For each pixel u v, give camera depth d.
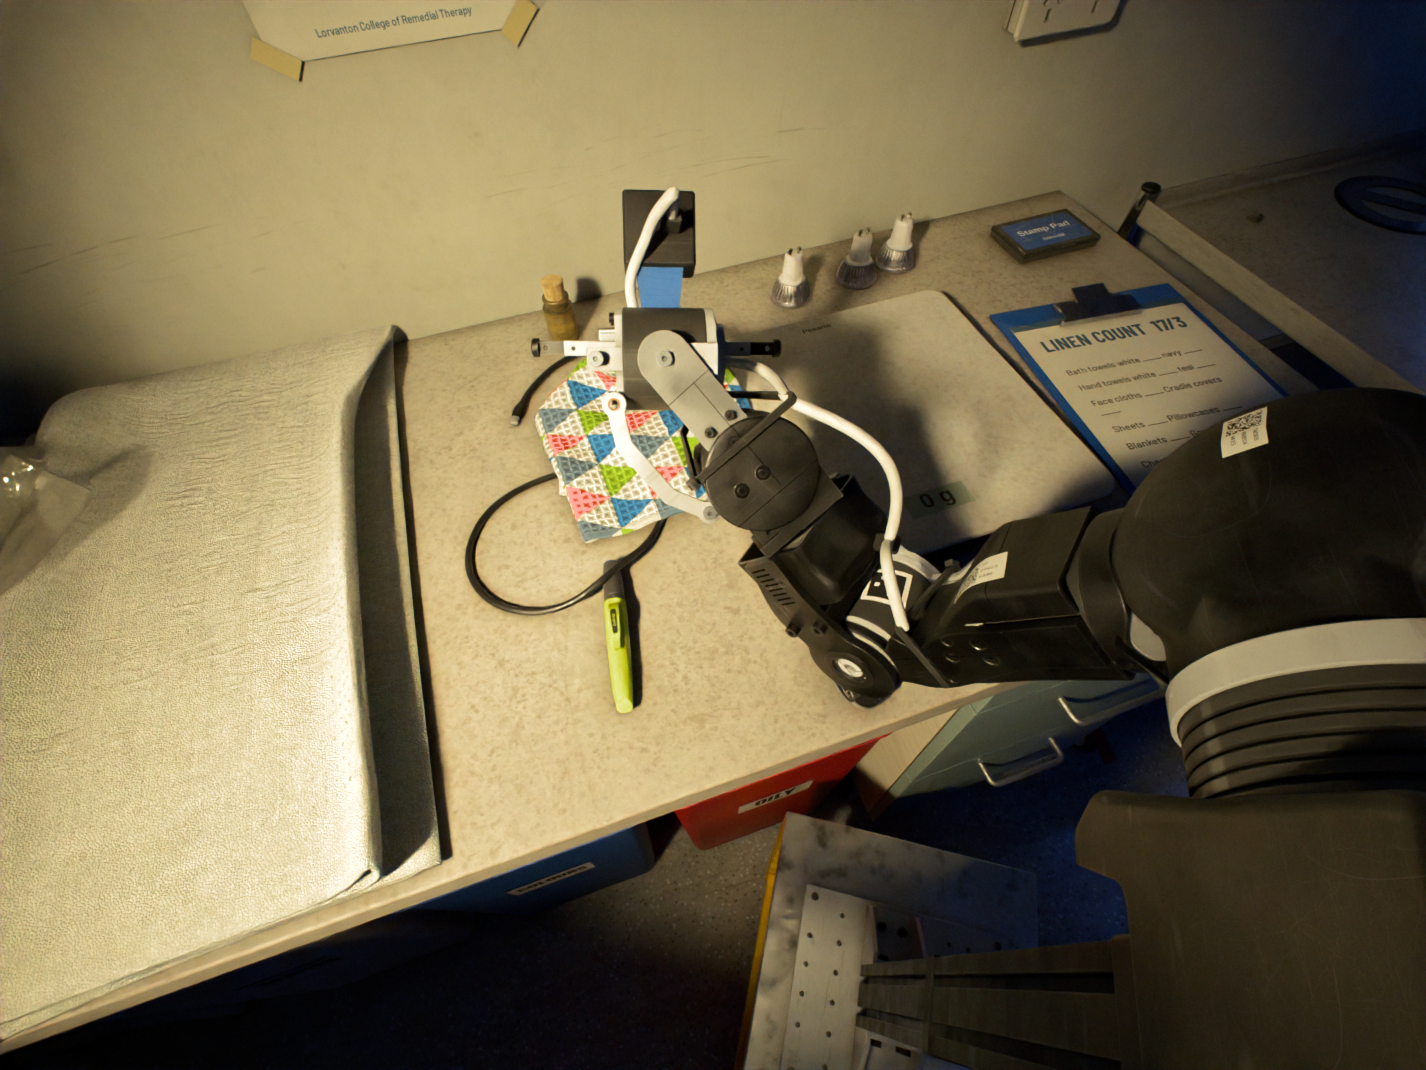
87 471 0.603
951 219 0.856
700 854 1.262
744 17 0.608
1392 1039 0.123
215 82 0.525
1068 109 0.795
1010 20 0.679
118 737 0.475
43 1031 0.403
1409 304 0.741
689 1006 1.127
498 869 0.450
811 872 0.812
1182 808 0.198
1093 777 1.317
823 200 0.786
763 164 0.726
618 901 1.222
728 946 1.175
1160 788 1.301
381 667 0.509
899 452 0.593
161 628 0.525
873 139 0.745
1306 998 0.143
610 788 0.462
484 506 0.611
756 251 0.812
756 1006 0.738
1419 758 0.156
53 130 0.517
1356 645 0.174
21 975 0.391
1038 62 0.736
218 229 0.607
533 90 0.600
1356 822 0.139
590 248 0.739
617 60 0.603
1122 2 0.712
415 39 0.542
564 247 0.728
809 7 0.619
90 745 0.473
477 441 0.659
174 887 0.415
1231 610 0.208
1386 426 0.198
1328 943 0.140
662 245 0.368
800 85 0.673
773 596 0.394
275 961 0.767
